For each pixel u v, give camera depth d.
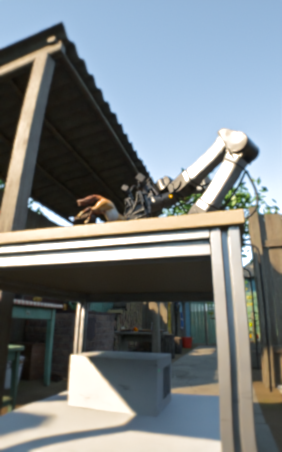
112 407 1.089
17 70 1.788
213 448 0.756
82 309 1.658
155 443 0.786
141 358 1.147
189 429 0.897
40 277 1.062
